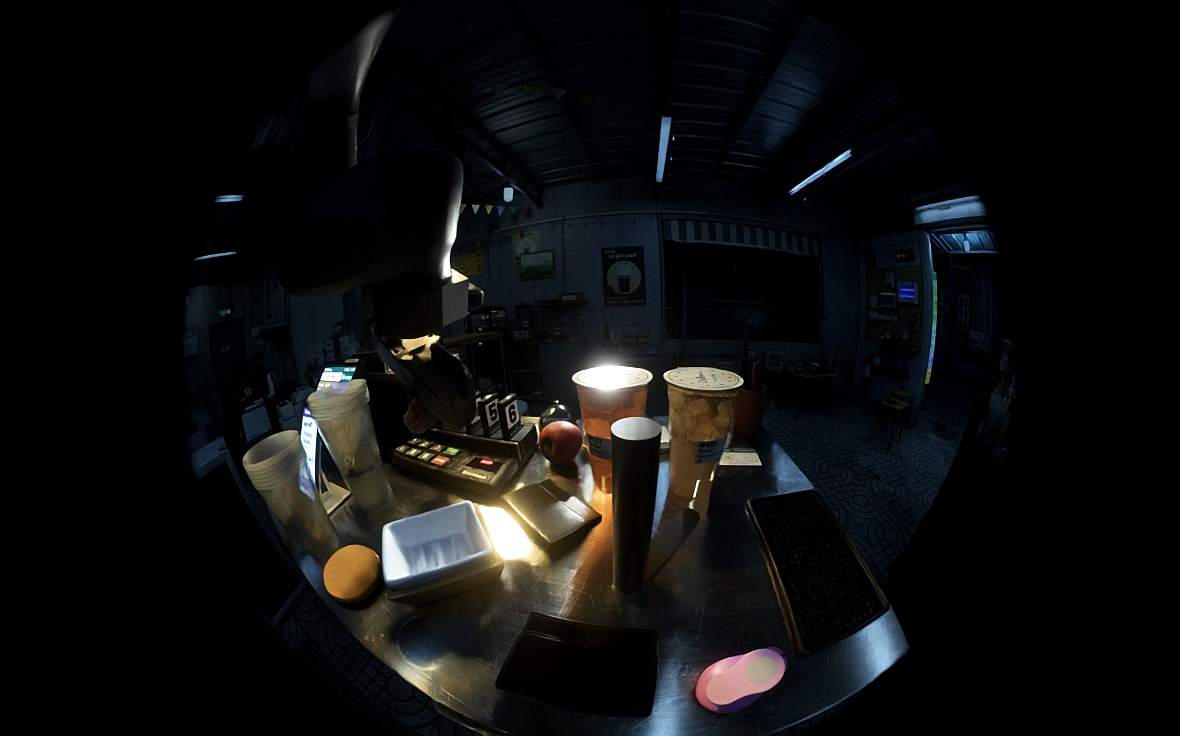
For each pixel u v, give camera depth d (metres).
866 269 2.160
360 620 0.080
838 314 2.607
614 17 0.397
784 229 2.494
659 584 0.180
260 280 1.362
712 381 0.266
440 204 0.146
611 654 0.108
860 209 1.884
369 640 0.065
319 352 0.472
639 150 2.028
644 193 2.714
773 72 0.546
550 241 3.060
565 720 0.052
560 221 2.970
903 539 0.477
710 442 0.263
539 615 0.147
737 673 0.060
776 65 0.468
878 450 1.332
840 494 1.084
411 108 0.661
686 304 3.782
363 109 0.534
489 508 0.286
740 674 0.058
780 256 3.328
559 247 3.065
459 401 0.231
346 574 0.114
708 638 0.114
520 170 2.222
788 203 2.364
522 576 0.191
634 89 1.105
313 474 0.186
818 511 0.208
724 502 0.279
